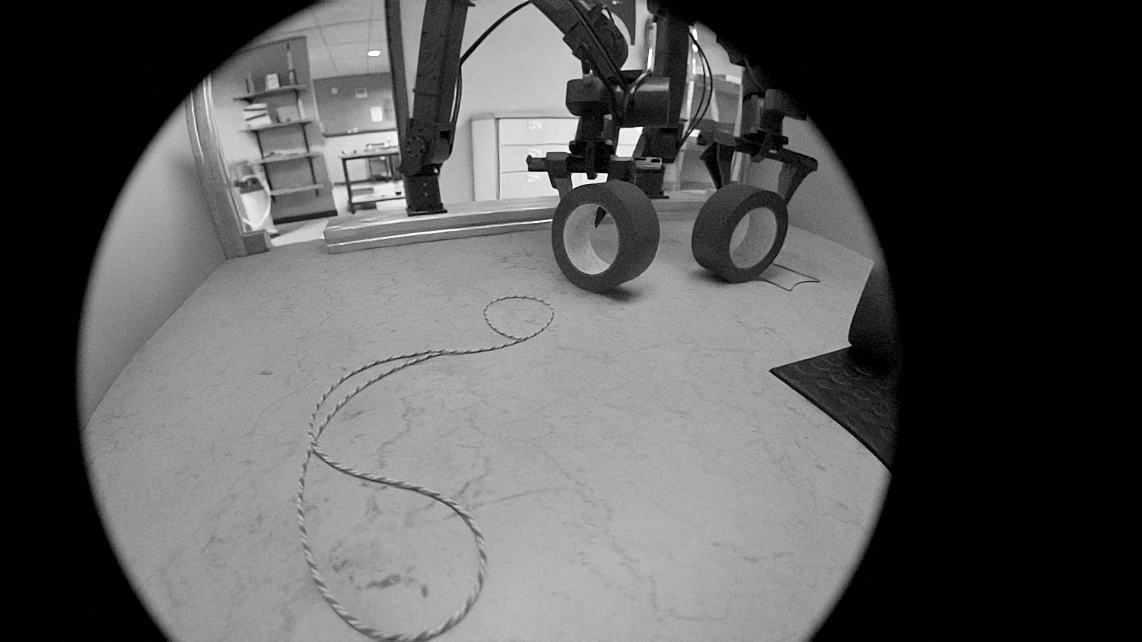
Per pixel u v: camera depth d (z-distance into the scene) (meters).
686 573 0.158
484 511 0.191
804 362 0.287
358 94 7.177
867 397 0.245
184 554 0.167
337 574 0.163
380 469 0.216
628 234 0.353
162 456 0.225
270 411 0.263
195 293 0.484
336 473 0.214
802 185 0.685
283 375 0.301
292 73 3.674
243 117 3.923
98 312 0.285
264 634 0.139
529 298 0.411
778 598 0.142
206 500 0.197
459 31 0.462
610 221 0.695
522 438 0.233
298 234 4.165
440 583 0.160
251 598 0.152
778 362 0.294
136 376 0.310
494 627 0.144
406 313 0.391
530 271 0.486
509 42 1.644
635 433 0.234
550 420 0.246
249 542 0.176
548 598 0.153
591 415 0.249
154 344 0.362
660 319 0.363
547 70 1.768
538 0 0.386
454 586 0.159
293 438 0.239
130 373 0.315
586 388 0.274
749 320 0.359
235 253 0.625
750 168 0.803
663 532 0.176
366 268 0.520
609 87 0.342
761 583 0.149
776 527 0.172
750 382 0.273
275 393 0.281
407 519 0.188
